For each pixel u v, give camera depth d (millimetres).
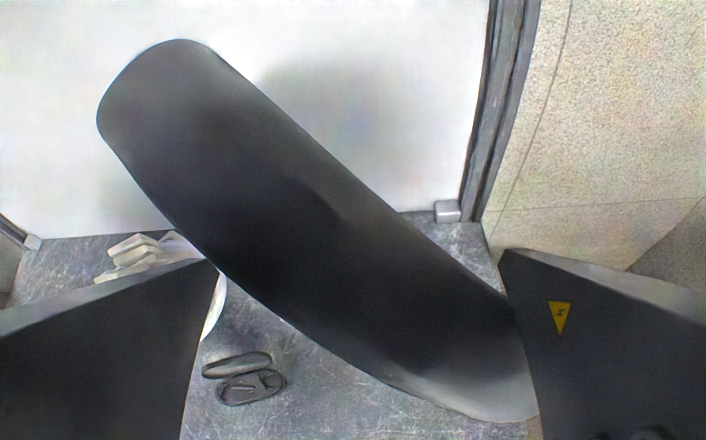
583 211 703
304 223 72
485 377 87
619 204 677
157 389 64
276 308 80
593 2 284
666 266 826
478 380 87
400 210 478
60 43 209
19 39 195
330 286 74
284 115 84
